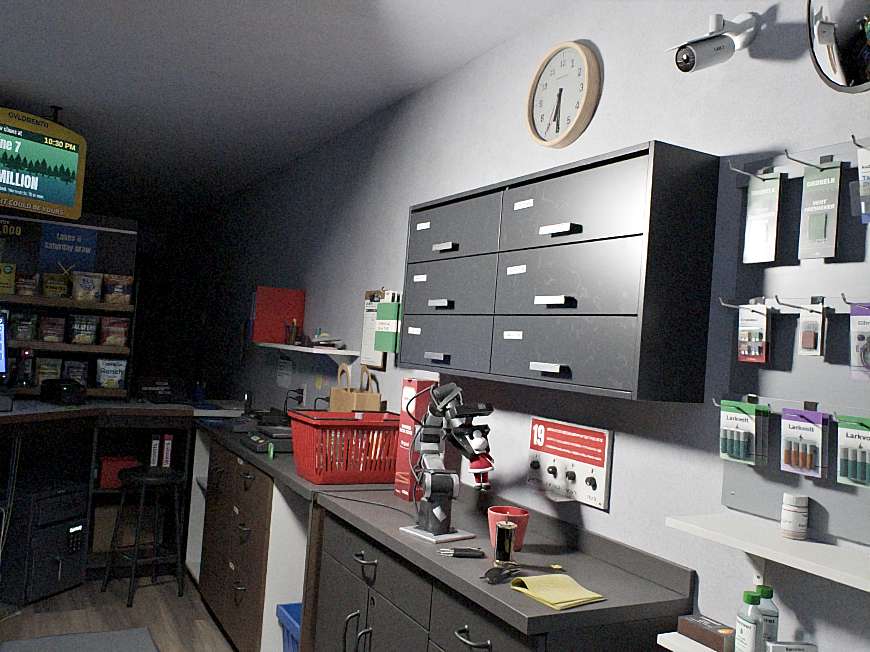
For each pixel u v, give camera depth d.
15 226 4.507
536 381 1.972
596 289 1.800
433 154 3.012
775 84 1.644
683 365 1.715
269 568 3.040
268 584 3.039
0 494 3.827
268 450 3.236
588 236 1.840
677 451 1.804
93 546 4.396
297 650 2.828
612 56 2.118
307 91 3.308
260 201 5.182
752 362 1.626
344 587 2.393
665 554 1.812
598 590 1.725
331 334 3.831
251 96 3.438
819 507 1.468
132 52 2.992
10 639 3.380
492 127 2.641
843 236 1.468
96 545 4.404
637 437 1.922
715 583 1.680
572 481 2.103
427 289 2.543
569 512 2.129
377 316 3.037
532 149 2.421
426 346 2.518
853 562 1.324
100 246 4.727
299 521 3.094
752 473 1.605
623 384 1.696
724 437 1.580
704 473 1.730
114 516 4.452
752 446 1.536
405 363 2.637
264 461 3.108
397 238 3.242
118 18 2.666
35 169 3.744
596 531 2.027
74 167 3.907
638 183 1.703
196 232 7.016
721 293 1.727
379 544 2.198
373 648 2.180
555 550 2.048
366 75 3.052
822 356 1.487
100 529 4.414
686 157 1.710
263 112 3.675
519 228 2.099
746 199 1.672
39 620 3.615
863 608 1.391
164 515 4.812
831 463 1.454
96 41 2.903
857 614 1.400
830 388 1.467
